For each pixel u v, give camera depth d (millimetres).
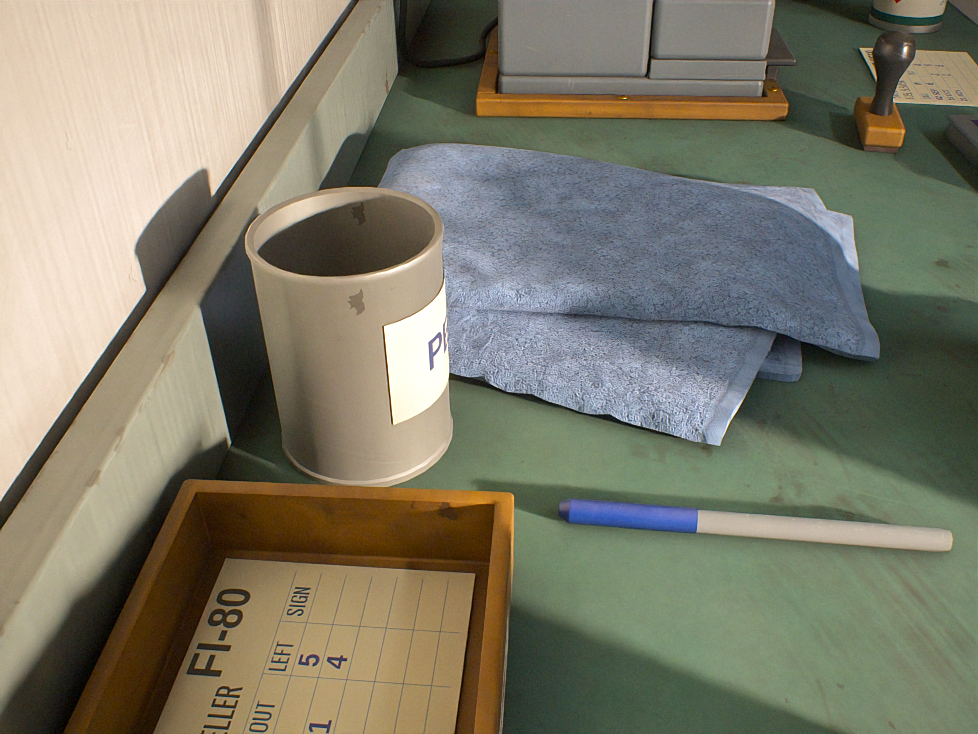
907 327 461
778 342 445
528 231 480
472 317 446
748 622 318
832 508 361
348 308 325
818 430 399
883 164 618
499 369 418
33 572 248
